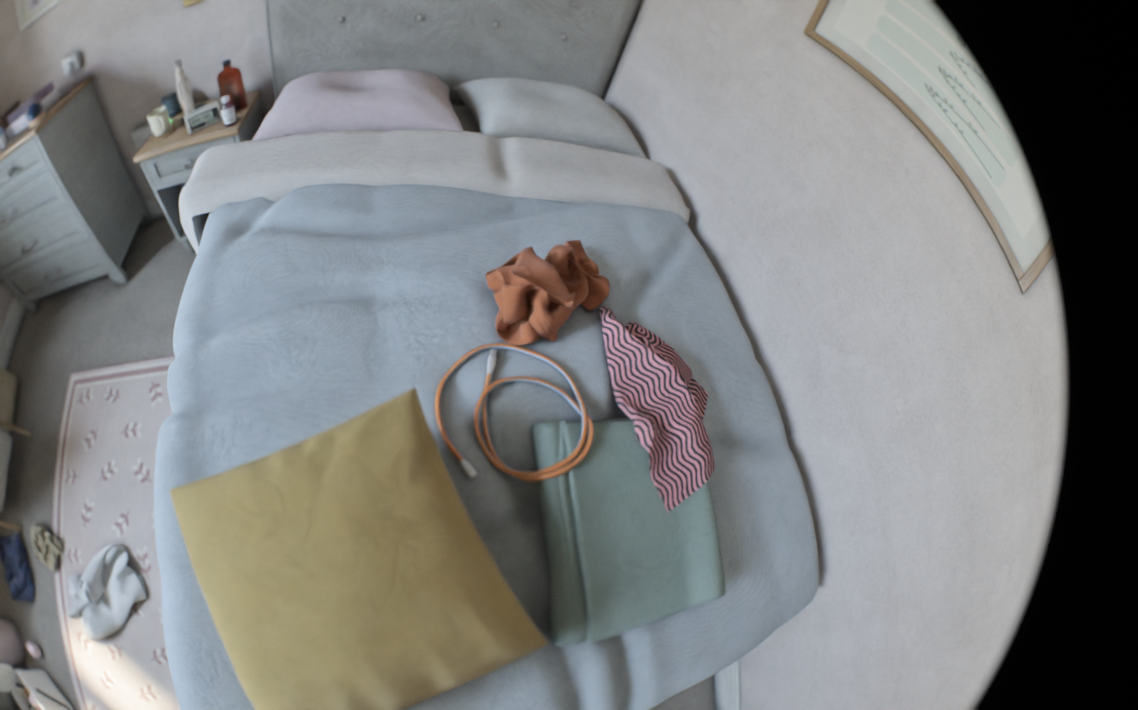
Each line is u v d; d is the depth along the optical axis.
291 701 0.300
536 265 0.648
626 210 0.930
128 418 1.038
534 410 0.618
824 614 0.559
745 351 0.786
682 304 0.806
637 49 1.004
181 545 0.450
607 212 0.913
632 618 0.463
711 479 0.623
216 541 0.371
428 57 1.076
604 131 1.063
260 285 0.652
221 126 0.927
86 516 0.854
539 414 0.616
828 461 0.642
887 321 0.447
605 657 0.466
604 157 0.968
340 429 0.470
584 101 1.061
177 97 0.905
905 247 0.355
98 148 0.857
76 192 0.798
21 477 0.812
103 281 1.255
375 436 0.463
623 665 0.479
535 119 1.003
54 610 0.652
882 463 0.471
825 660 0.495
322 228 0.756
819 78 0.398
